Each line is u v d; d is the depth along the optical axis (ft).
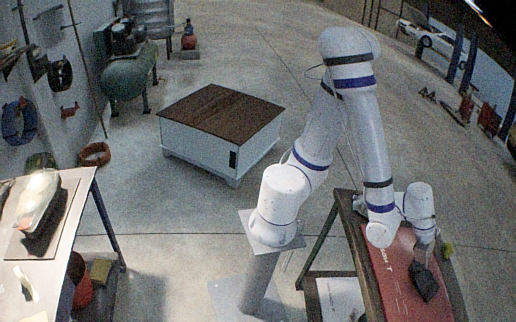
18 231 3.692
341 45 1.584
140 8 10.251
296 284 6.299
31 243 3.574
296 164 3.375
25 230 3.305
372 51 1.704
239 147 6.677
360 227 3.590
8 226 3.787
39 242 3.576
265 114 7.326
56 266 3.413
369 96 1.842
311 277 5.824
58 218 3.771
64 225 3.728
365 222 3.672
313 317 5.388
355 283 5.640
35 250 3.513
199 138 7.251
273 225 3.624
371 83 1.737
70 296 3.605
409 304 2.944
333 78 1.908
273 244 3.829
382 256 3.305
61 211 3.834
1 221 3.849
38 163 5.546
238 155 6.894
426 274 2.944
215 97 7.835
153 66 10.005
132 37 7.750
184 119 7.158
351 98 1.933
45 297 3.202
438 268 3.203
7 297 3.200
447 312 2.852
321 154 3.096
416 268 3.128
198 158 7.853
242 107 7.509
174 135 7.704
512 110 9.968
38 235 3.399
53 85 5.812
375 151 2.133
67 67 6.115
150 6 10.145
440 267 3.303
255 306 5.733
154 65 10.608
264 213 3.569
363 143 2.159
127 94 8.649
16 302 3.167
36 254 3.481
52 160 6.229
